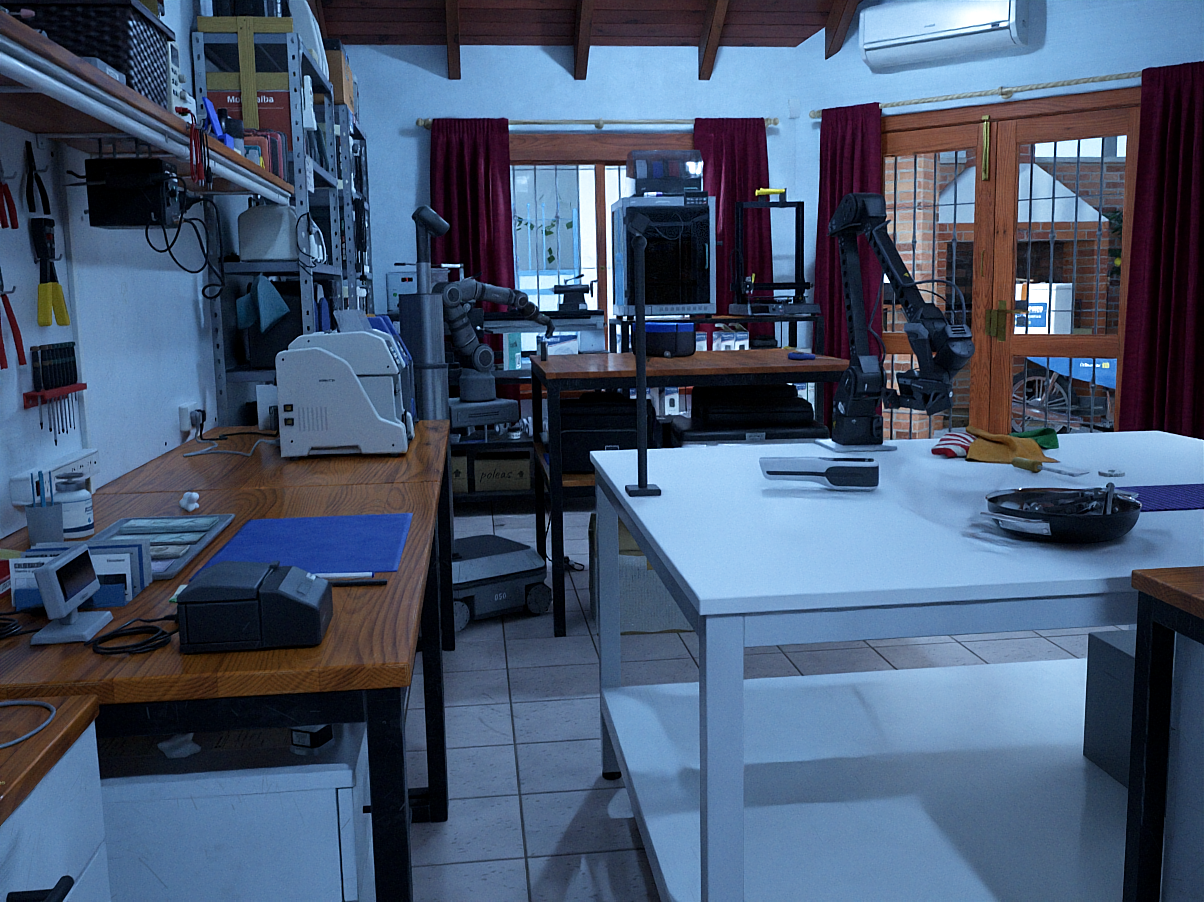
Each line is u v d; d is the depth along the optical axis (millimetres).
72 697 1080
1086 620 1443
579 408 3877
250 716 1234
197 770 1334
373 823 1268
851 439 2582
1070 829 1930
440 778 2486
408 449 2949
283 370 2749
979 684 2639
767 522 1802
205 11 3693
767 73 6525
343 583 1569
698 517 1852
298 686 1230
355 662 1244
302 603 1283
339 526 1971
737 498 2013
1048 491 1777
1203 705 1236
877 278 6263
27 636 1364
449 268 6418
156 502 2250
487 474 6002
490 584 3936
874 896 1732
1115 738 2112
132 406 2692
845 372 2570
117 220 2243
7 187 1961
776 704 2540
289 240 3617
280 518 2053
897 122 6184
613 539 2622
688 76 6473
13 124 2029
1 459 1937
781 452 2563
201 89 3600
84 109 1677
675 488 2127
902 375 2223
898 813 2003
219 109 2785
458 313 3943
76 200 2355
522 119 6395
